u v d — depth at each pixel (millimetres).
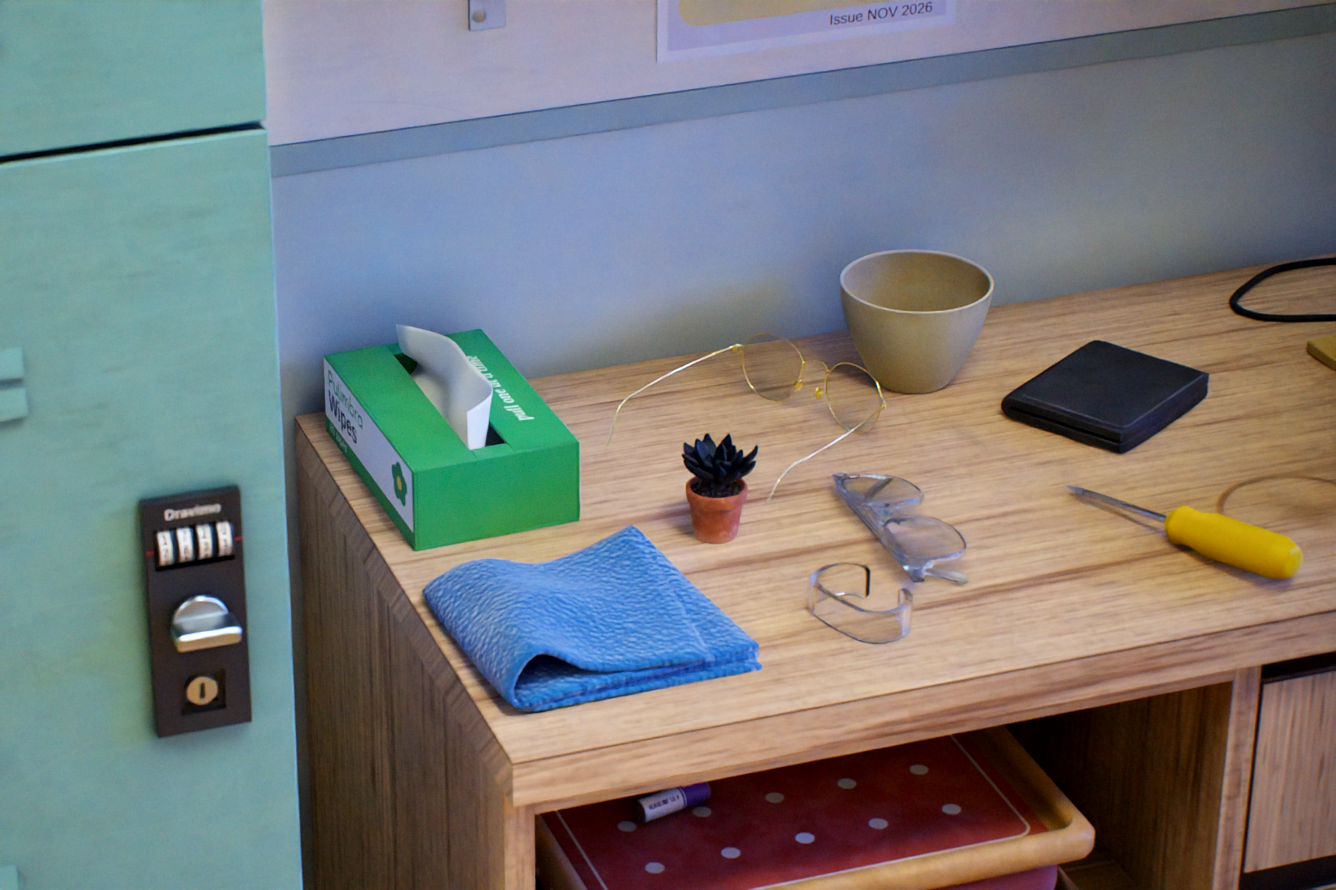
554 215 2243
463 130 2194
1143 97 2343
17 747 1762
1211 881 2092
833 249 2320
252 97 1644
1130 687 1982
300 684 2341
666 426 2225
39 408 1682
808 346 2328
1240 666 2001
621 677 1924
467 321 2258
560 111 2209
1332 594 2017
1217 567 2048
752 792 2106
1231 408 2234
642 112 2228
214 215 1665
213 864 1830
